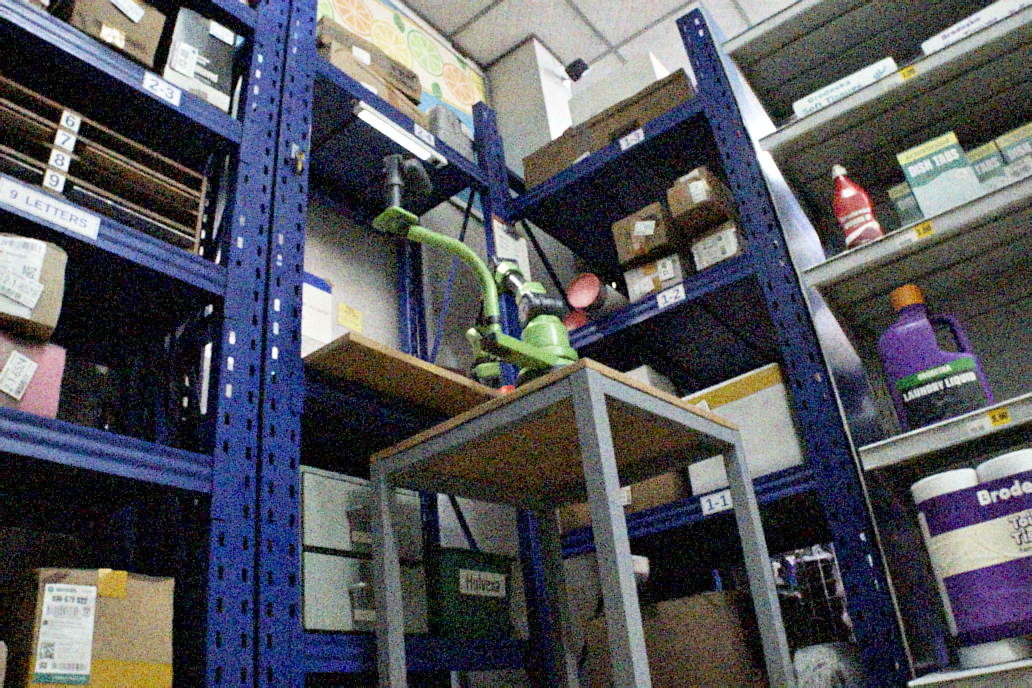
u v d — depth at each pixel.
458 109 3.217
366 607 1.298
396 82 2.082
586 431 1.029
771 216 1.749
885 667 1.307
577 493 1.588
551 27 3.405
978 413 1.135
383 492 1.300
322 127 1.971
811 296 1.681
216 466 1.135
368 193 2.227
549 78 3.407
